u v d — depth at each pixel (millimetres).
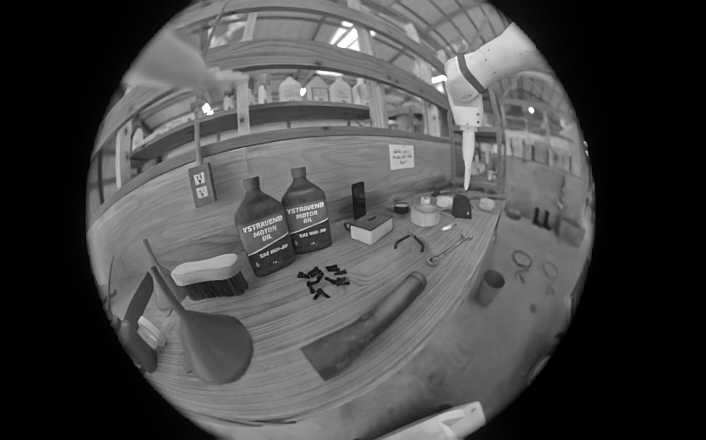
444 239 395
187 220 351
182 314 105
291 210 379
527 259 936
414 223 520
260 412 58
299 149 498
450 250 333
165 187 284
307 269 360
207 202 347
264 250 326
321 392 105
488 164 2271
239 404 59
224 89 83
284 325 212
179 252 329
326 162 558
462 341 621
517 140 1554
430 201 724
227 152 383
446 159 1018
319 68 432
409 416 255
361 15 381
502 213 2196
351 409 384
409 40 564
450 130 966
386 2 577
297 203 379
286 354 160
